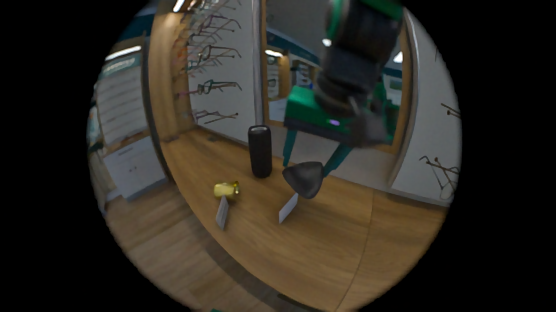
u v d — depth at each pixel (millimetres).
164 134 826
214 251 699
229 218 298
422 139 184
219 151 654
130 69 764
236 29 417
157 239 616
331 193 371
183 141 794
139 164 1001
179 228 817
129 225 565
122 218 576
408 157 223
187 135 906
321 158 462
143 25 597
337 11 62
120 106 801
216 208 325
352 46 86
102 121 566
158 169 1242
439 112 126
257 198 371
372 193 337
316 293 113
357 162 378
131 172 899
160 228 739
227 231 260
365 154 353
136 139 927
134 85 909
